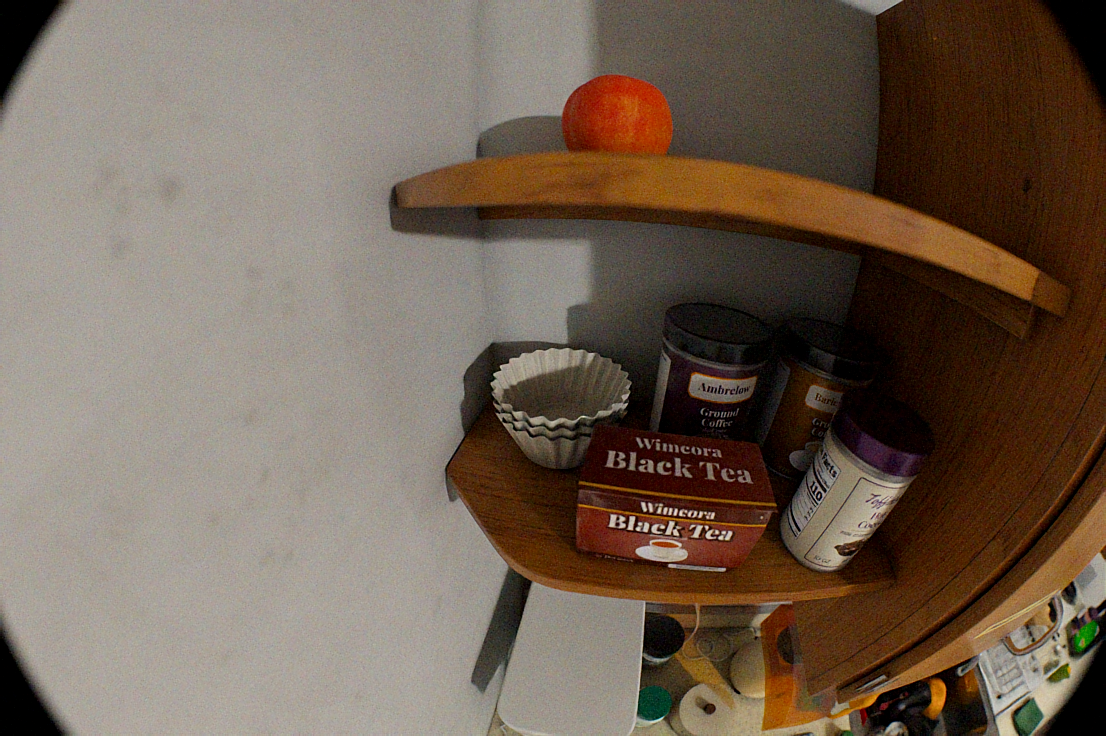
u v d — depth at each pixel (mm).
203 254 89
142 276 64
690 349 264
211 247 92
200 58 55
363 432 205
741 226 293
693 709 456
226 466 106
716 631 673
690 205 100
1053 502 52
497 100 293
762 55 216
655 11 218
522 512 280
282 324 136
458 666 357
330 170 147
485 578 462
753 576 210
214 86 67
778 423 291
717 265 332
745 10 195
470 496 294
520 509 282
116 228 50
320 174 141
